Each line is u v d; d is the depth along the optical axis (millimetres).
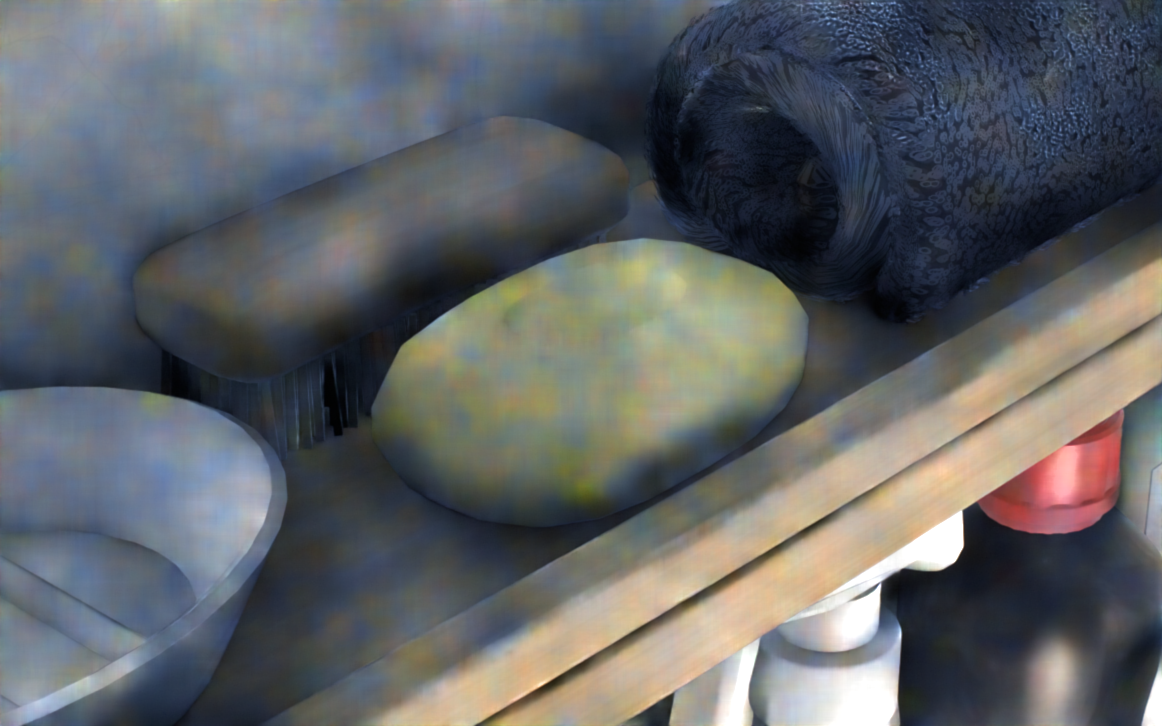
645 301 469
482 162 507
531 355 453
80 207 473
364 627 433
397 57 518
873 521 471
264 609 437
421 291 488
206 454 439
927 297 518
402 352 465
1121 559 645
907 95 504
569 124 560
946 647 647
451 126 535
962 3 525
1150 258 520
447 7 523
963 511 653
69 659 414
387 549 453
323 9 500
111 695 379
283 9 493
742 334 466
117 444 446
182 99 482
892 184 508
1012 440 498
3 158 457
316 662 424
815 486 454
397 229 484
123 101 472
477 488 443
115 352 489
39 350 476
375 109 518
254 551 405
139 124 477
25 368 475
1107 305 508
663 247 491
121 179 478
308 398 479
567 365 451
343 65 508
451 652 405
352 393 487
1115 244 554
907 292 516
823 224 521
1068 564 636
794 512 452
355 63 510
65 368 482
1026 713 640
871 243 515
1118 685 650
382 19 512
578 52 555
